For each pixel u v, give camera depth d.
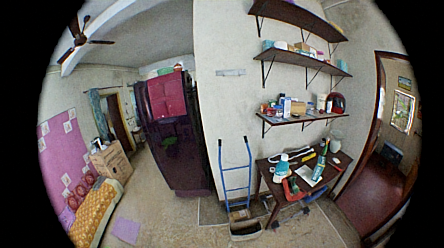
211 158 1.038
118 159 1.515
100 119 1.354
